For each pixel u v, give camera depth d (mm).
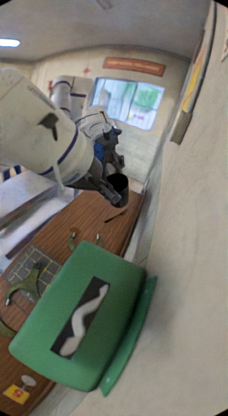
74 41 744
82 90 577
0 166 149
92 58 1244
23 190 796
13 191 760
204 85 155
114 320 103
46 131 98
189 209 130
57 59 1288
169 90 1360
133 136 2213
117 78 1514
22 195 758
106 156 402
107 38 700
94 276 140
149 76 1299
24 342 52
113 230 658
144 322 87
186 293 65
